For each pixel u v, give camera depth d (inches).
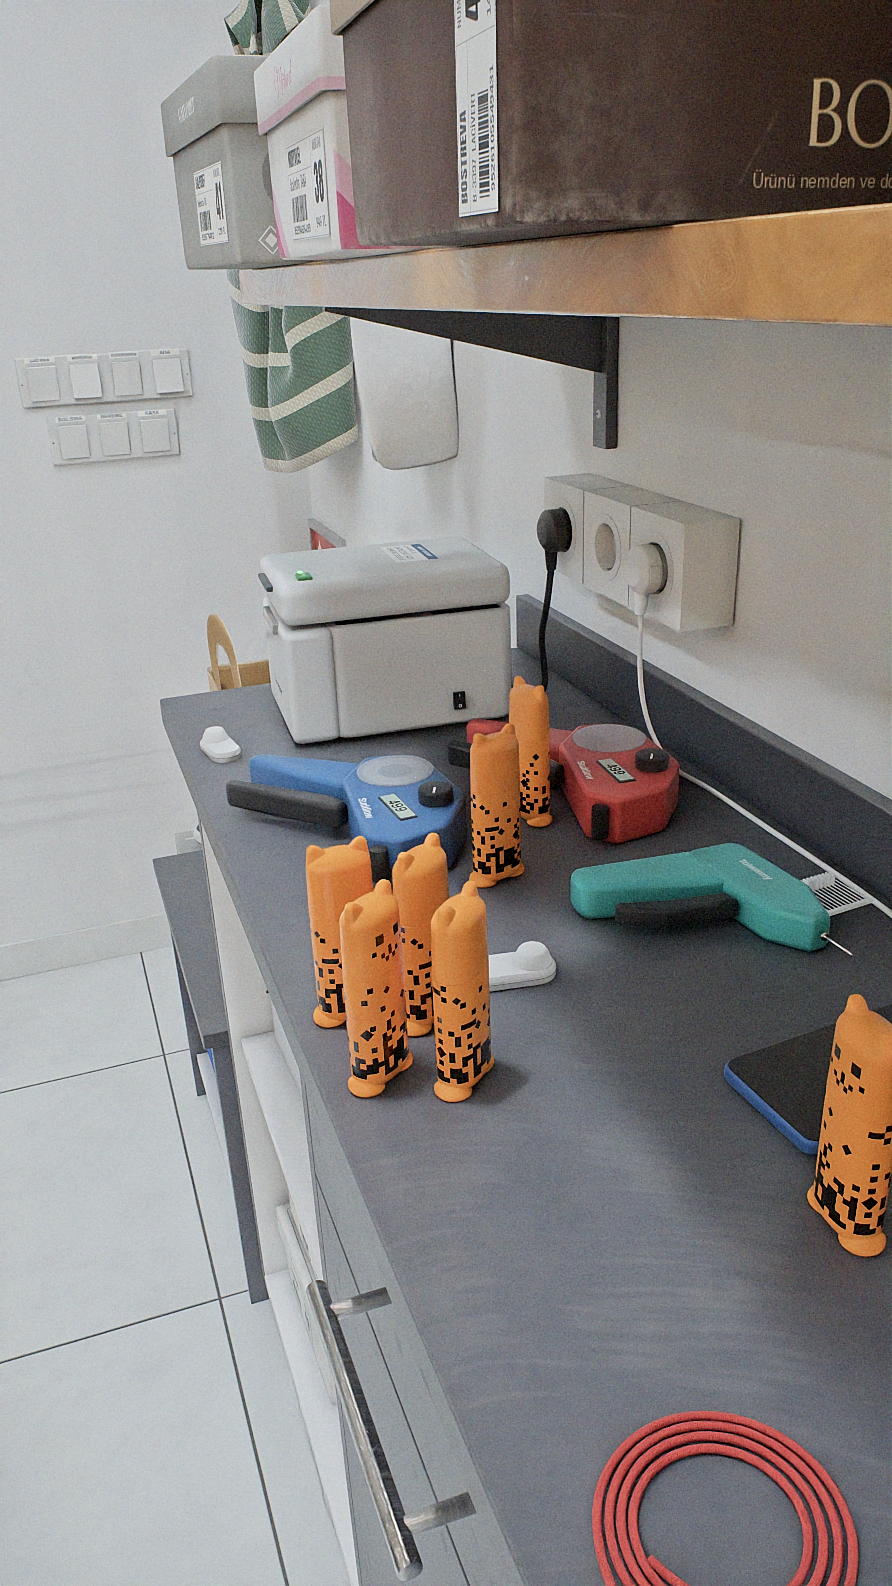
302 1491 52.46
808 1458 15.81
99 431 79.82
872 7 13.94
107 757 89.19
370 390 53.57
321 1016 25.62
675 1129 22.25
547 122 13.30
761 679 34.99
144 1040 84.79
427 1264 19.39
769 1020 25.36
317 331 67.84
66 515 81.48
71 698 86.50
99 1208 69.31
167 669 88.22
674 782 34.46
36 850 90.01
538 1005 26.20
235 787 35.41
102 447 80.13
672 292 14.55
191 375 80.86
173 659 88.09
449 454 55.96
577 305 17.00
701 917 28.64
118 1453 54.45
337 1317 24.13
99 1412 56.52
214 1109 72.10
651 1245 19.60
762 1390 16.95
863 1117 18.21
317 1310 24.21
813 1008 25.71
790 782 33.26
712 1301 18.48
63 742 87.54
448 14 14.55
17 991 91.26
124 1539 50.59
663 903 28.65
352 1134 22.43
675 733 39.15
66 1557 49.89
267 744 41.57
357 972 22.26
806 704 33.06
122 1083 80.27
